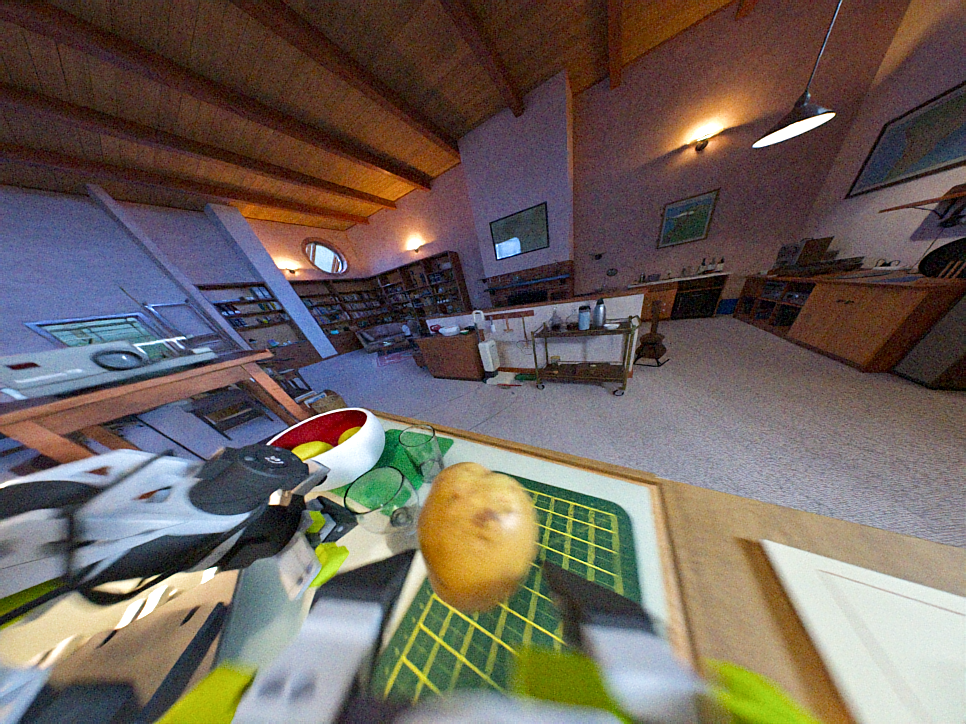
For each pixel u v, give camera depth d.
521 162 3.396
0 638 0.275
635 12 2.234
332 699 0.052
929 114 1.766
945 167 1.639
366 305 6.940
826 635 0.171
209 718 0.054
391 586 0.084
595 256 4.089
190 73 2.046
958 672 0.149
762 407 1.421
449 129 3.342
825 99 2.367
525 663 0.056
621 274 4.083
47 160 2.574
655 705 0.057
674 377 1.965
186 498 0.159
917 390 1.334
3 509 0.119
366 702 0.055
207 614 0.230
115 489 0.140
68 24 1.592
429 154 3.827
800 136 2.549
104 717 0.172
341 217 5.341
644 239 3.662
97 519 0.119
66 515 0.109
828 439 1.123
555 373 2.095
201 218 4.286
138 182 3.076
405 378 3.250
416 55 2.271
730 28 2.376
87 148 2.627
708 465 1.100
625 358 1.985
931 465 0.926
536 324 2.232
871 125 2.191
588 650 0.072
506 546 0.105
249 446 0.191
